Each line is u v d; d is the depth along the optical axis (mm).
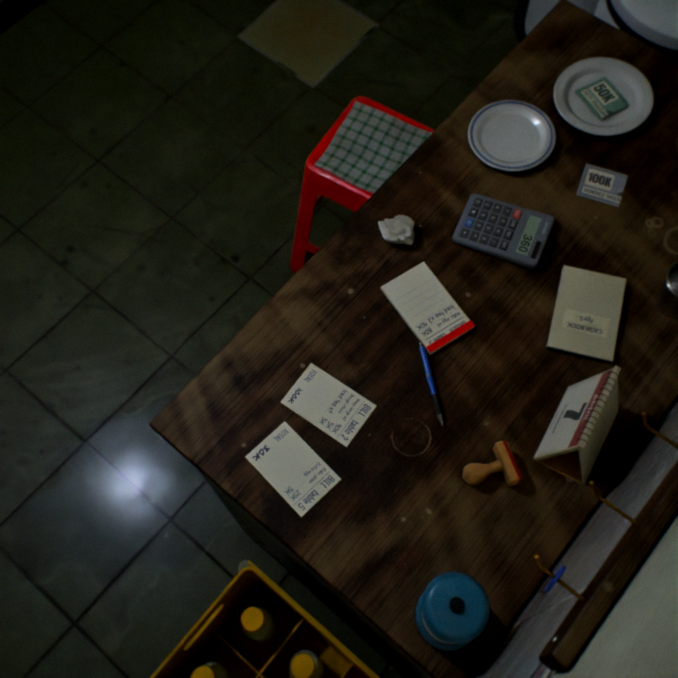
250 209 2286
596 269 1325
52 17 2580
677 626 391
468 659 1096
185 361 2105
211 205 2294
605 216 1364
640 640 435
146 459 2004
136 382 2085
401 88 2441
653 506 587
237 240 2246
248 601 1620
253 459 1211
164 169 2346
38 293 2195
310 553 1156
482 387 1249
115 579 1895
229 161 2353
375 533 1165
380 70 2470
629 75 1461
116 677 1810
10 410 2064
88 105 2442
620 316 1291
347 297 1316
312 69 2477
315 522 1173
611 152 1415
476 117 1434
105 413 2054
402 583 1137
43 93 2466
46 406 2069
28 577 1902
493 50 2489
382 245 1353
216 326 2143
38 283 2207
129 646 1834
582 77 1471
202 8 2584
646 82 1451
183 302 2174
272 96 2442
